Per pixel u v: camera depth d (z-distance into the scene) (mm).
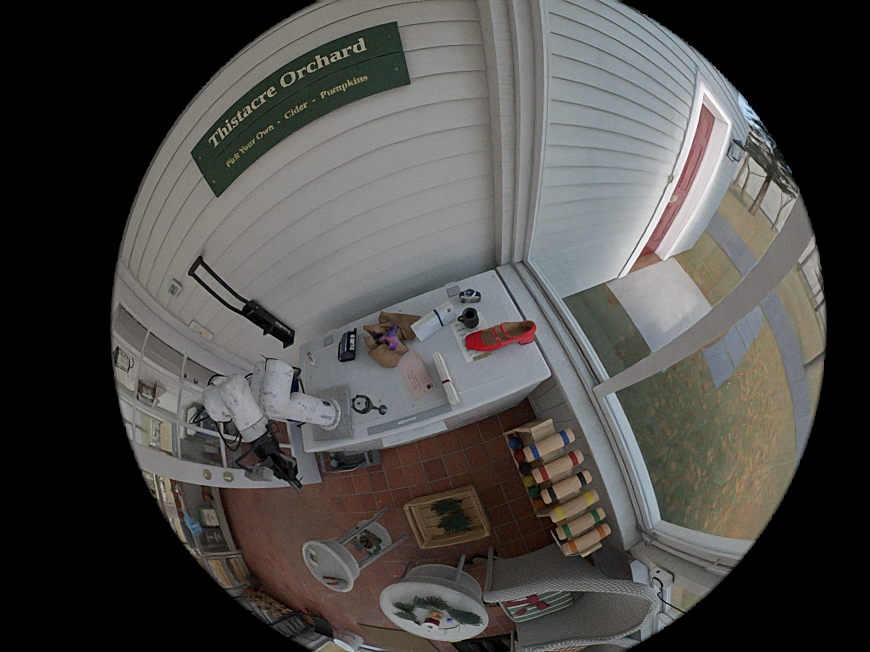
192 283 361
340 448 691
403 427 628
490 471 1208
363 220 656
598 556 654
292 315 858
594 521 454
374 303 1038
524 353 707
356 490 1171
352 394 695
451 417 666
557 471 583
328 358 779
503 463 1225
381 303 1070
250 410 249
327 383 725
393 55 201
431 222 777
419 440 1354
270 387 392
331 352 792
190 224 217
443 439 1345
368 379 719
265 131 214
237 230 396
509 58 244
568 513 497
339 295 901
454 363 718
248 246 472
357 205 595
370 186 562
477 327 774
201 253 331
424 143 500
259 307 688
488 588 464
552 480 609
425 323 707
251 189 332
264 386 385
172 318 326
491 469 1214
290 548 761
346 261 765
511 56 238
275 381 408
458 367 710
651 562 201
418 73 284
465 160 595
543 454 627
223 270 456
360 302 997
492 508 1076
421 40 182
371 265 841
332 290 852
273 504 1004
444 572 734
